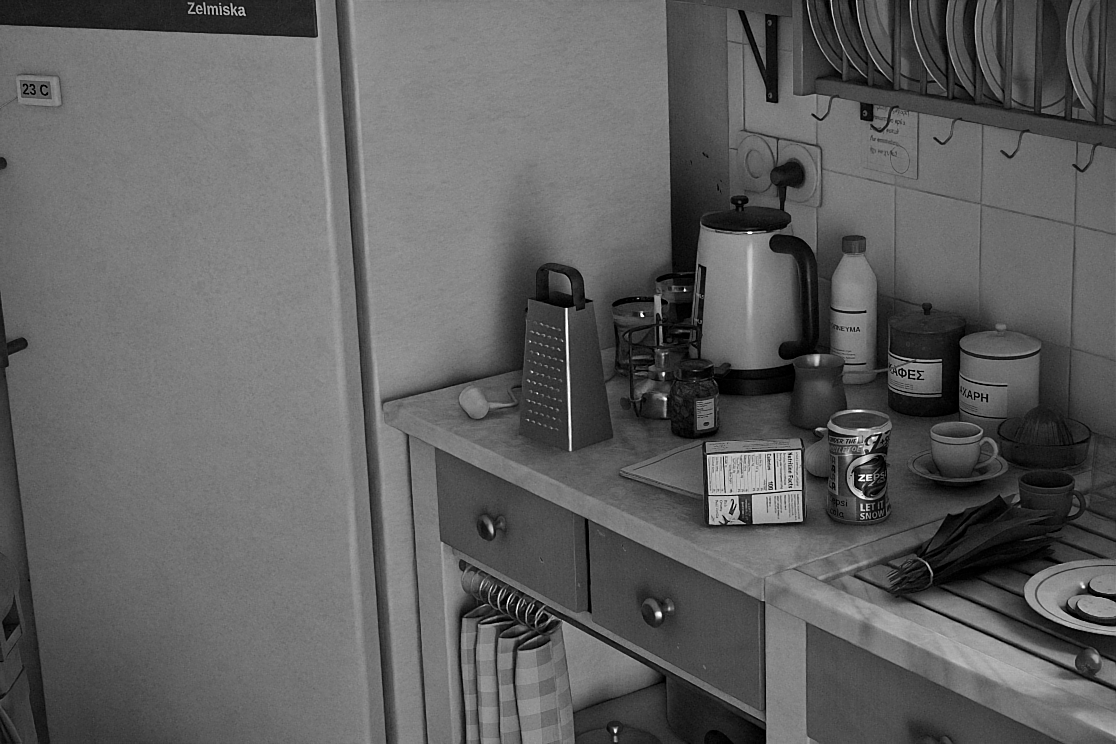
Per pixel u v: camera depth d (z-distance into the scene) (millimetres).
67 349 3054
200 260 2902
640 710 3063
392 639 3008
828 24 2558
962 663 2036
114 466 3076
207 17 2783
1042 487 2385
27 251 3036
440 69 2845
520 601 2767
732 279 2805
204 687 3117
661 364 2752
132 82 2869
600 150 3025
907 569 2274
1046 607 2123
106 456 3077
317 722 3038
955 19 2393
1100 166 2543
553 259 3020
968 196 2730
